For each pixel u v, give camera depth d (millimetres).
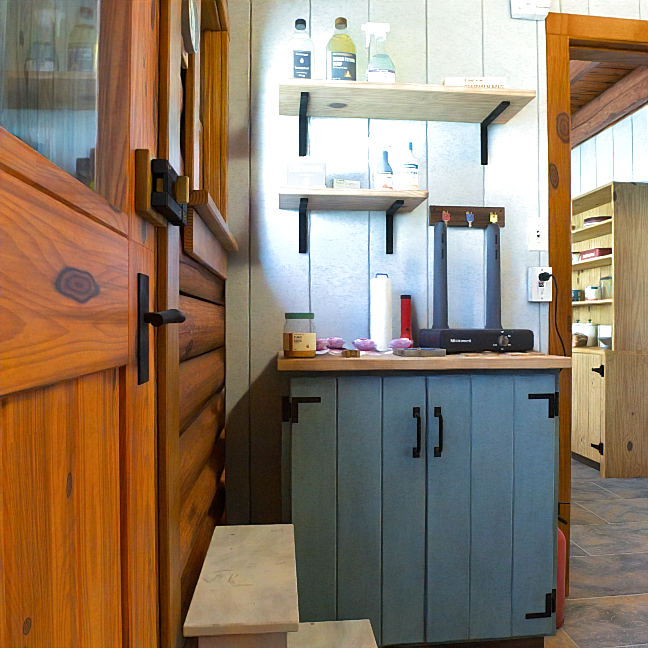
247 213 1640
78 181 458
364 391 1293
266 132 1645
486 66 1709
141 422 665
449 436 1313
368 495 1295
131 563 615
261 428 1644
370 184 1676
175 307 799
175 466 795
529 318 1723
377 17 1676
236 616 808
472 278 1705
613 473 3073
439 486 1311
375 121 1676
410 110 1604
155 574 731
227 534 1128
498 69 1713
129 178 612
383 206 1606
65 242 430
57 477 436
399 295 1683
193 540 1059
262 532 1140
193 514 1094
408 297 1598
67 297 434
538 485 1335
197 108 984
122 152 608
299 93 1486
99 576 534
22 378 357
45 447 414
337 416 1289
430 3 1692
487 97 1505
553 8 1731
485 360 1296
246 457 1640
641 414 3088
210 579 926
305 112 1594
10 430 360
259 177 1643
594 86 3363
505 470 1326
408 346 1482
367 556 1295
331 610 1287
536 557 1334
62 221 423
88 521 506
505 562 1327
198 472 1102
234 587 899
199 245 1030
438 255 1564
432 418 1309
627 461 3081
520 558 1331
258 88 1642
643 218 3089
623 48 1792
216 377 1436
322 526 1284
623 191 3077
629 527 2321
